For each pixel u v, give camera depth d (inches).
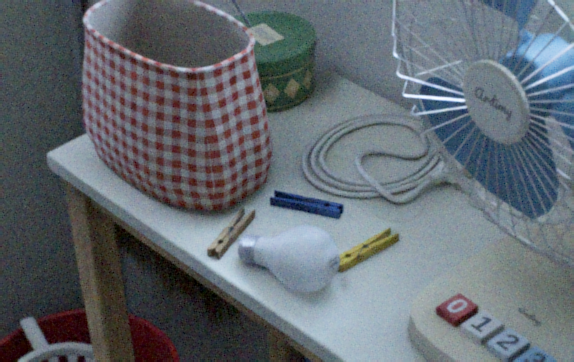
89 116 53.76
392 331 46.36
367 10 57.78
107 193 53.55
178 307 83.35
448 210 51.77
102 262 58.49
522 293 45.62
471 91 38.52
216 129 49.69
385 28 57.41
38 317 82.94
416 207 52.01
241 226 50.94
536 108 36.83
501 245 47.77
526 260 47.04
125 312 60.87
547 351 43.25
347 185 52.95
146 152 51.21
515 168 41.75
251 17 59.48
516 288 45.85
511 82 36.98
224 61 48.80
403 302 47.56
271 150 52.39
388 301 47.64
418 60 56.72
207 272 49.86
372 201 52.43
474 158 42.82
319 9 60.22
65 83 76.78
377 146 55.45
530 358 42.57
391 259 49.52
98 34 50.84
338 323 46.81
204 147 49.96
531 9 35.56
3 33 72.18
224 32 52.29
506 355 42.75
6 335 81.61
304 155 54.73
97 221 57.25
